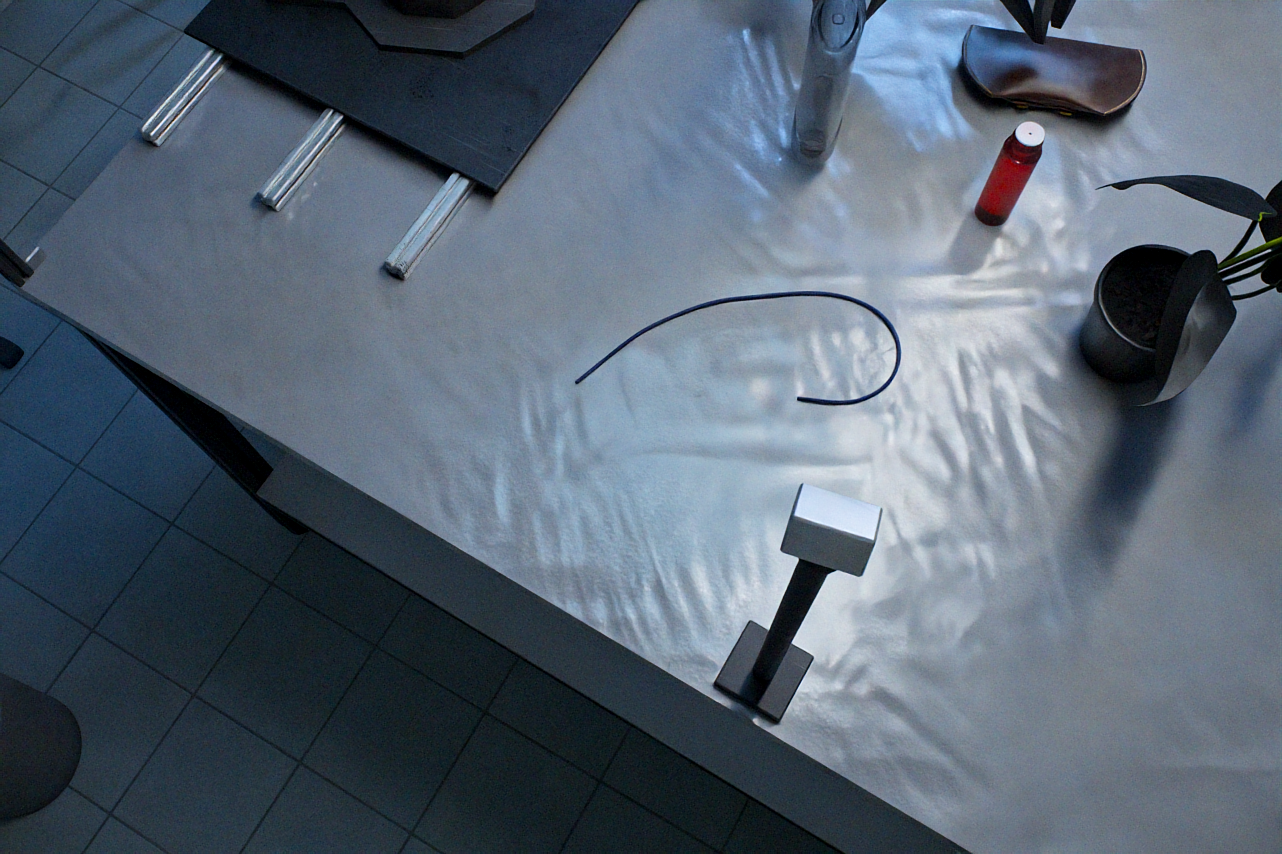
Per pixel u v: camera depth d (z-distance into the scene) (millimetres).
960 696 934
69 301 1094
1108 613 955
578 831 1682
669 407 1035
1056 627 952
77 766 1735
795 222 1101
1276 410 1016
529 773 1714
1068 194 1103
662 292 1078
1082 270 1073
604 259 1093
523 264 1094
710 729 1502
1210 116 1131
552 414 1036
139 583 1841
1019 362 1040
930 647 949
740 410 1032
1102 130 1129
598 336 1063
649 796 1697
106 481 1907
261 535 1864
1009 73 1119
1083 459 1005
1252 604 954
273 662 1787
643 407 1036
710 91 1160
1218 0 1182
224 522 1874
